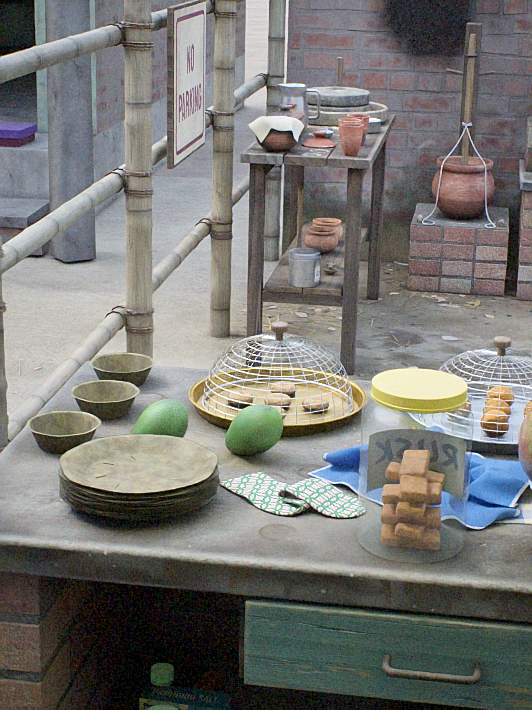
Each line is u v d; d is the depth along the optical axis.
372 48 6.398
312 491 1.806
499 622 1.626
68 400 2.167
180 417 1.926
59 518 1.753
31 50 3.207
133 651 2.289
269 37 6.348
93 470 1.805
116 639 2.167
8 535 1.702
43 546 1.684
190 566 1.660
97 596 2.039
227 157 5.250
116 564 1.675
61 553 1.681
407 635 1.638
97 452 1.847
